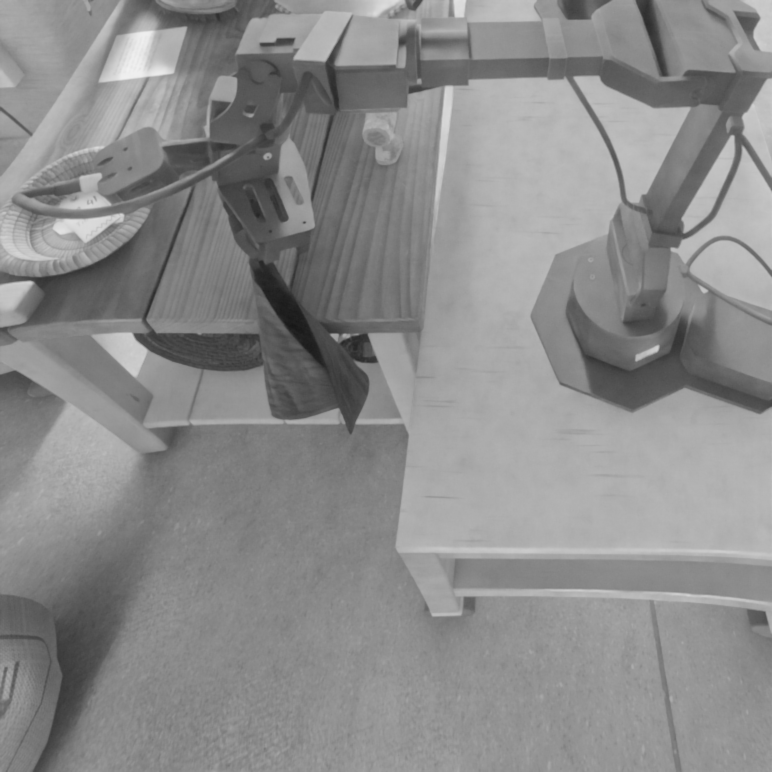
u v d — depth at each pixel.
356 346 1.023
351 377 0.673
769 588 0.769
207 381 1.025
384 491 1.010
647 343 0.704
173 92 0.932
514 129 1.009
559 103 1.049
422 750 0.848
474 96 1.060
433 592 0.756
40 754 0.893
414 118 0.898
